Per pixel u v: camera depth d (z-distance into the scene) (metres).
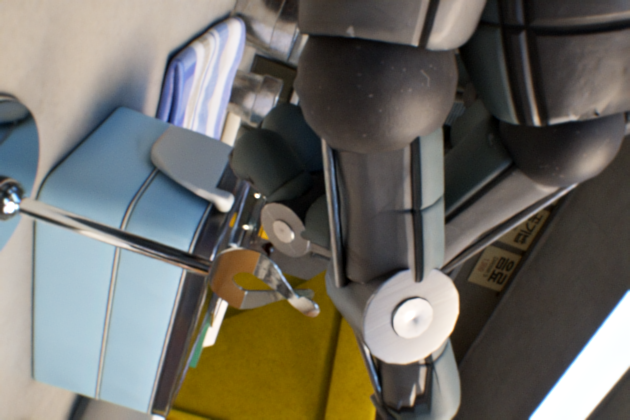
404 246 0.092
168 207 0.295
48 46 0.239
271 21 0.634
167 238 0.288
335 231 0.097
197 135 0.337
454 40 0.078
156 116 0.456
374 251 0.094
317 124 0.086
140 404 0.377
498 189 0.098
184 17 0.440
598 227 3.146
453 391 0.110
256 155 0.140
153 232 0.287
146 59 0.381
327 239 0.135
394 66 0.078
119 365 0.352
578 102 0.080
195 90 0.517
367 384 1.369
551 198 0.101
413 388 0.108
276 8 0.634
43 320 0.333
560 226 3.549
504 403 3.476
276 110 0.158
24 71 0.226
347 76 0.078
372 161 0.087
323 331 1.437
